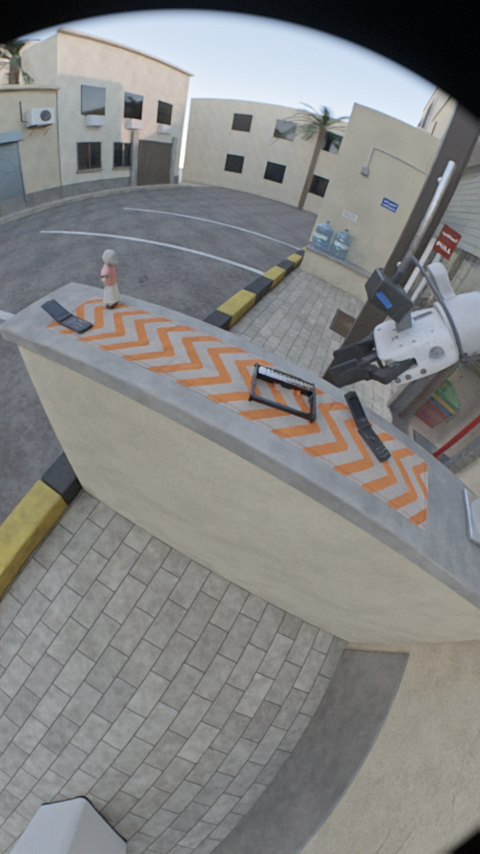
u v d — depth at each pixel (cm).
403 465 39.0
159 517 93.2
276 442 37.9
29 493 110.5
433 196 30.2
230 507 59.3
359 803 31.5
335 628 93.3
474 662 36.2
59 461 119.2
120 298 53.5
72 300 52.4
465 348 17.9
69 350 43.6
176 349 45.4
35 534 106.0
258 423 39.1
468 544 32.9
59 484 114.0
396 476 37.6
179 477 61.3
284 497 45.6
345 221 239.9
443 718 33.3
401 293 19.2
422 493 36.7
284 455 37.0
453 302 16.8
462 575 30.0
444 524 34.4
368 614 65.0
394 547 34.9
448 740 26.4
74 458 95.1
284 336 206.6
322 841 26.2
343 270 278.1
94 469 91.5
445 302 17.7
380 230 220.0
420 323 21.3
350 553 46.9
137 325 48.2
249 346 48.3
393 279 20.4
